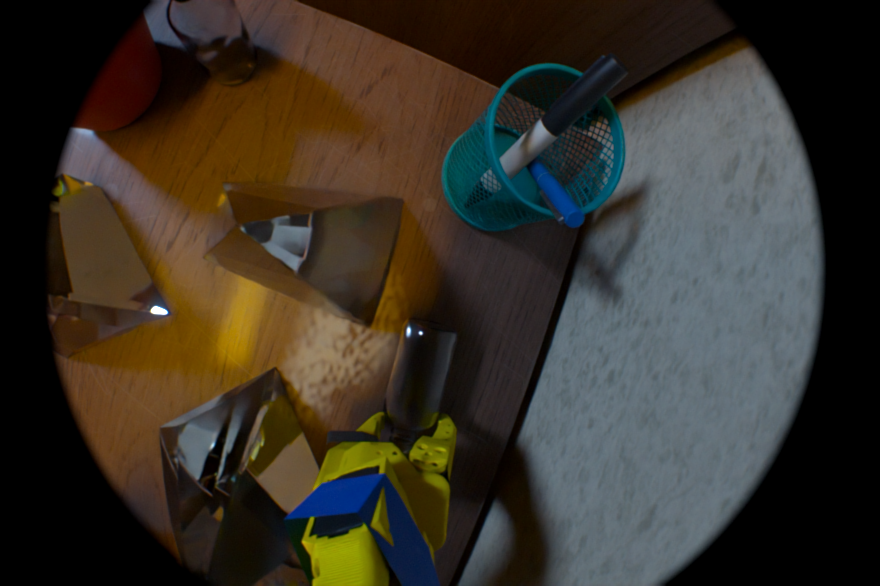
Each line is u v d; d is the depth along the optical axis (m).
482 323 0.268
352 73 0.239
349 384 0.247
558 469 0.238
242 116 0.224
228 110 0.221
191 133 0.216
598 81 0.157
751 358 0.142
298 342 0.238
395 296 0.252
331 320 0.242
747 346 0.146
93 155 0.200
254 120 0.226
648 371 0.198
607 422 0.213
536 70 0.166
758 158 0.165
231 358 0.228
